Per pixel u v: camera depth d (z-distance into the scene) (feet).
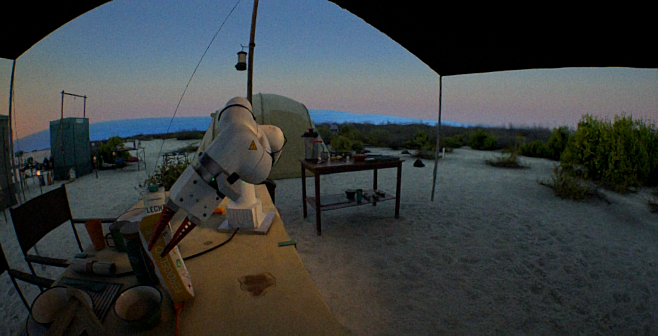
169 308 1.051
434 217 8.593
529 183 12.814
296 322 1.179
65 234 3.903
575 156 13.176
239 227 2.439
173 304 1.103
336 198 8.552
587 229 5.154
